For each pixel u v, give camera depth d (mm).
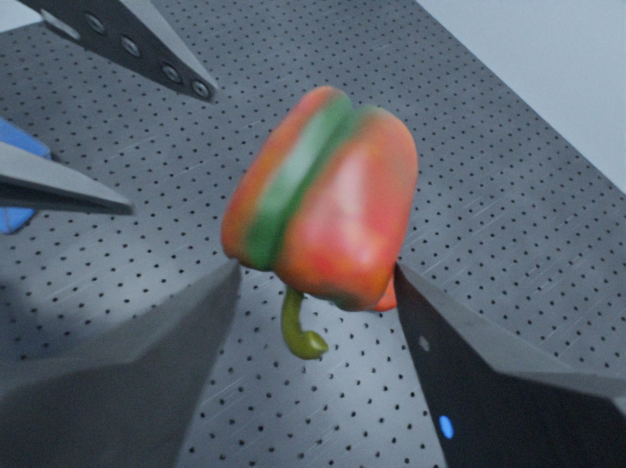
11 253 399
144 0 104
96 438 51
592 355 408
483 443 61
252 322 390
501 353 62
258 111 518
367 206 95
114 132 480
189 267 410
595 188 511
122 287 394
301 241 93
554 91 524
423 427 361
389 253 100
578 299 436
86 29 117
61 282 391
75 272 397
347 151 99
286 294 117
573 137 535
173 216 436
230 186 461
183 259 414
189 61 110
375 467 343
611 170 511
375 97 550
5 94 491
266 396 361
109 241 415
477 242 457
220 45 569
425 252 445
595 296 439
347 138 103
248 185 106
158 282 400
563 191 504
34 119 478
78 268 399
